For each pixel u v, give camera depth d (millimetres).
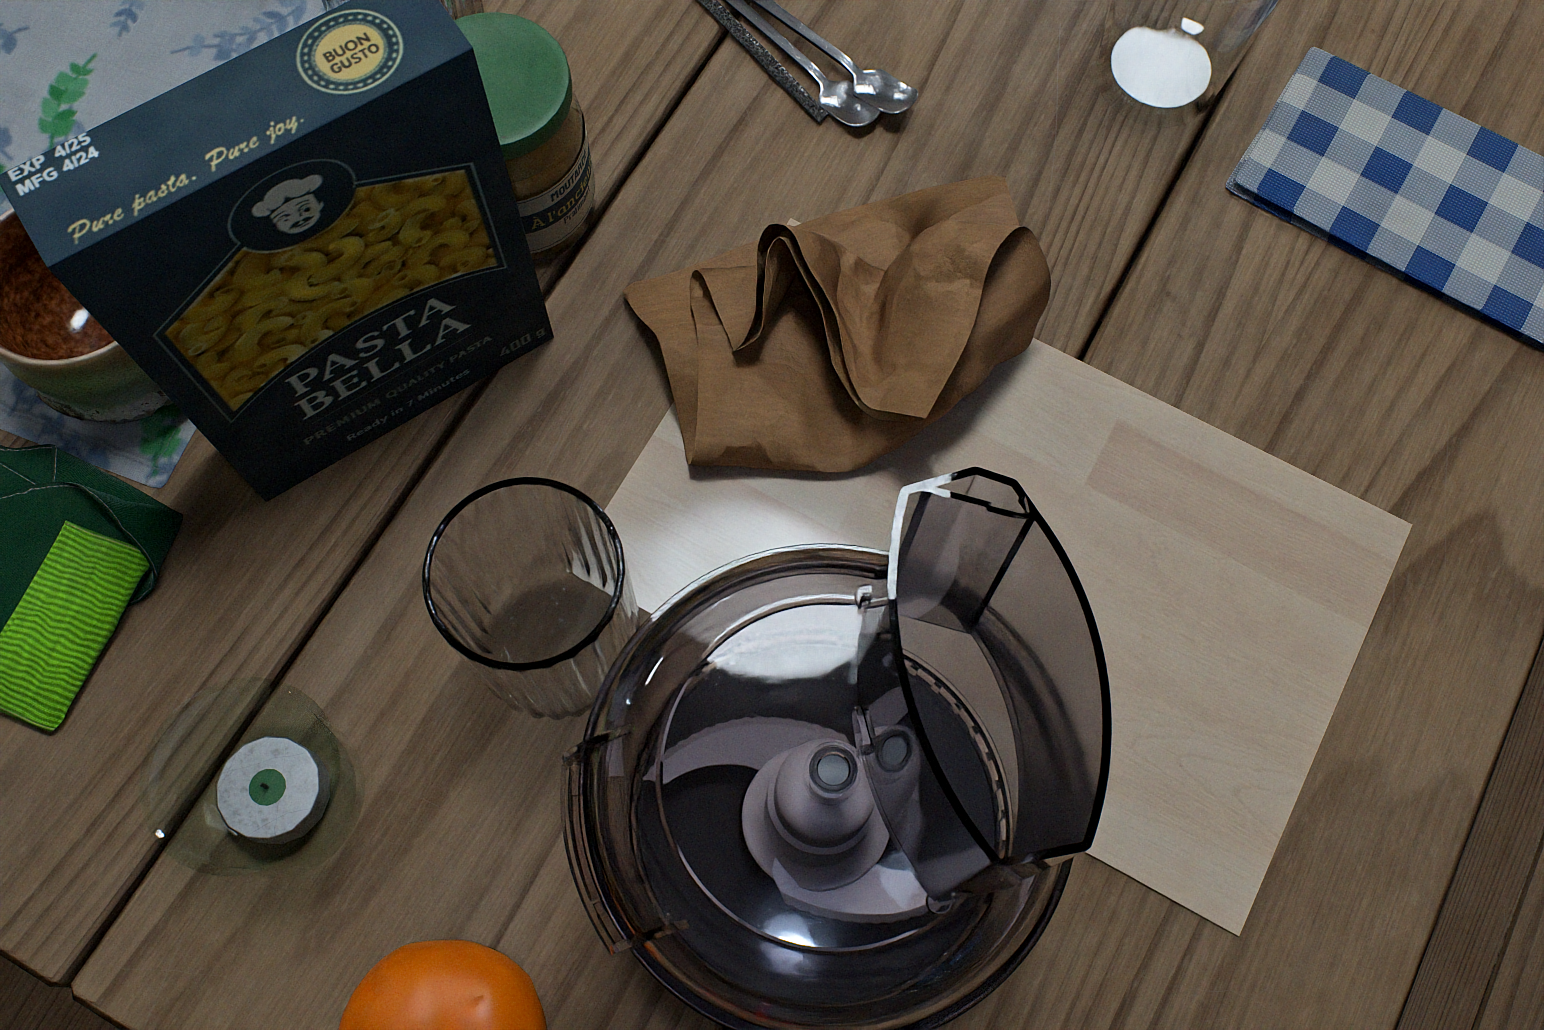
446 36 417
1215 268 613
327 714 540
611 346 595
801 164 627
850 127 634
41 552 551
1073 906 521
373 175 438
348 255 464
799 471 575
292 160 411
